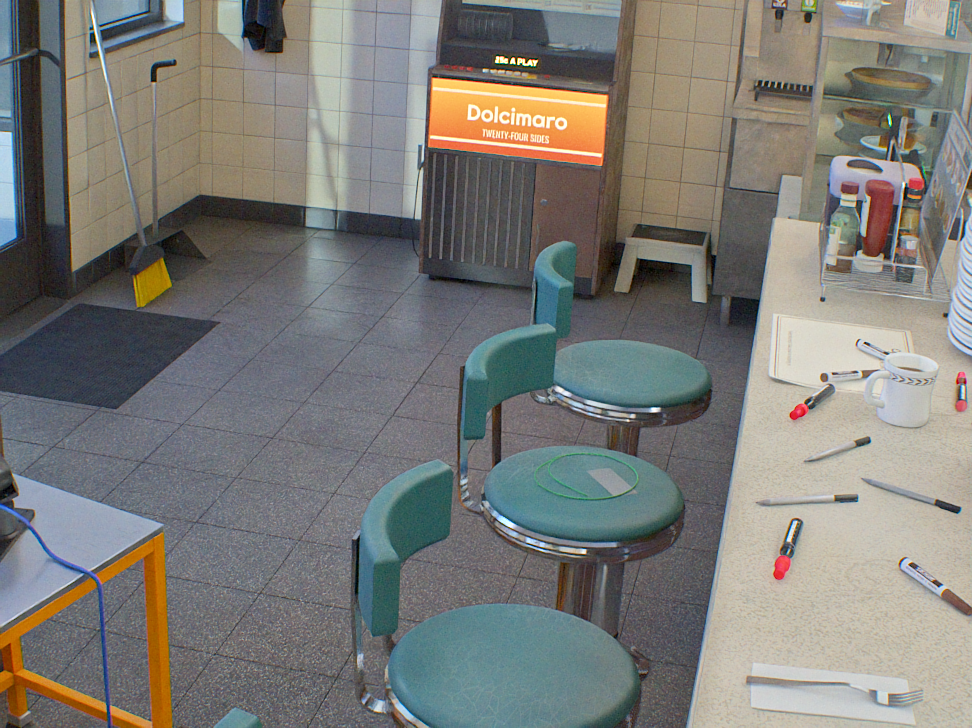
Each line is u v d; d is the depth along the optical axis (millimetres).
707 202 6340
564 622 2201
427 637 2142
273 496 4244
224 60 6624
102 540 2582
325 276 6156
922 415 2172
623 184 6400
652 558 4017
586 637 2163
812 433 2137
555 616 2217
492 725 1945
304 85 6579
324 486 4323
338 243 6606
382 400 4951
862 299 2748
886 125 4011
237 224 6809
